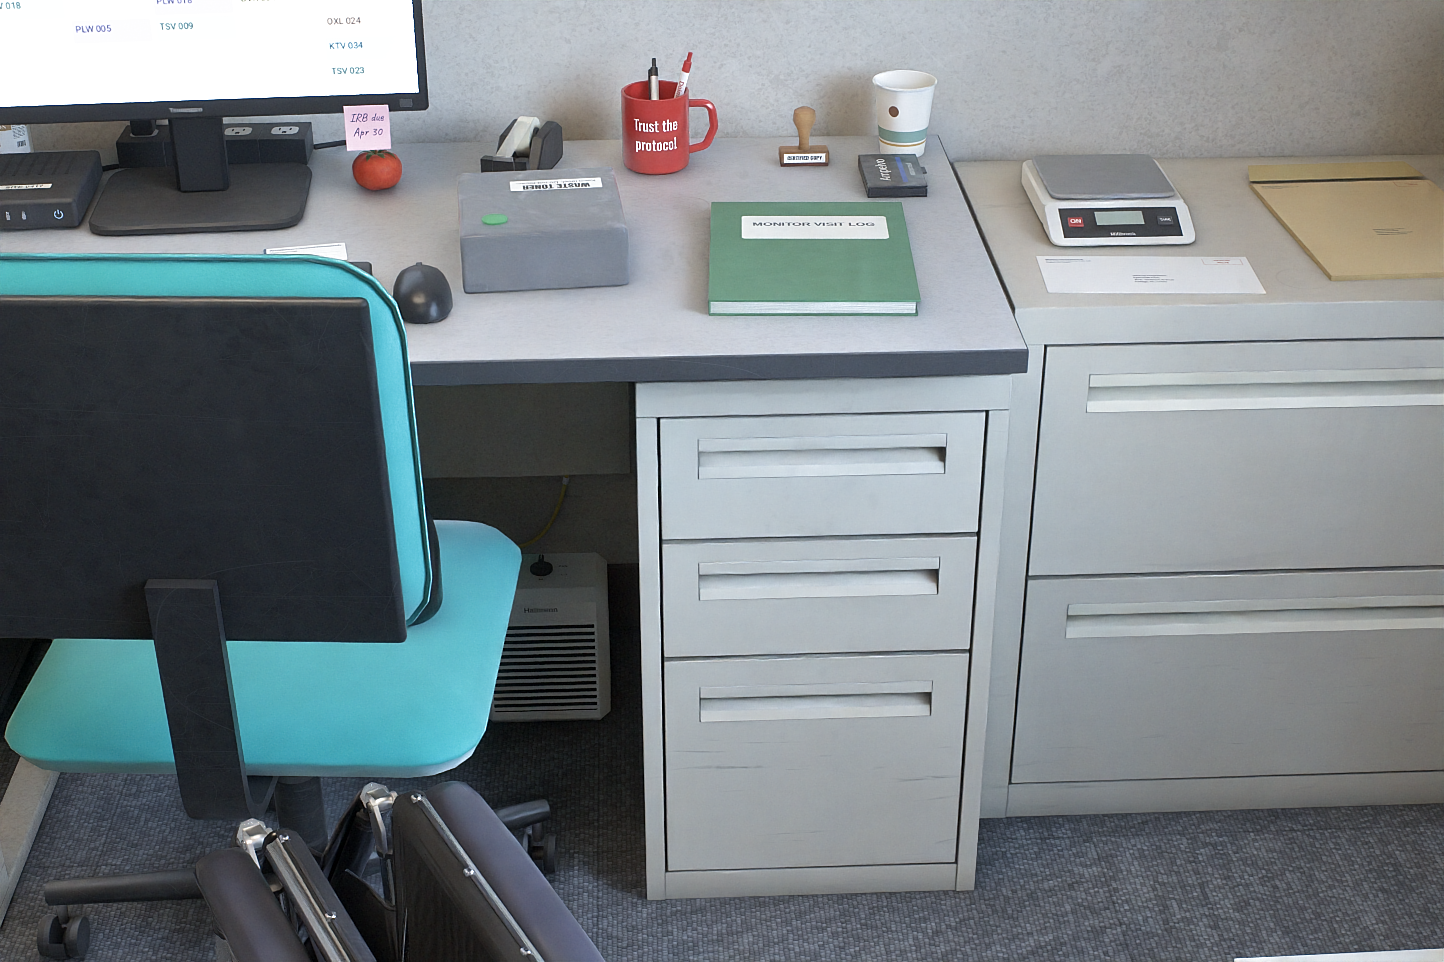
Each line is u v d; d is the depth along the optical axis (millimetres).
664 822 2505
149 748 1965
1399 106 2650
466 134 2613
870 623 2265
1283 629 2459
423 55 2301
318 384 1674
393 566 1780
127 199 2377
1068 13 2572
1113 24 2581
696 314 2115
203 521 1756
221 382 1676
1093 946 2365
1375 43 2608
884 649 2282
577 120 2611
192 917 2412
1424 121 2661
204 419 1697
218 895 1370
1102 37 2589
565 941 1313
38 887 2460
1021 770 2541
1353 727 2533
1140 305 2246
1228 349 2276
